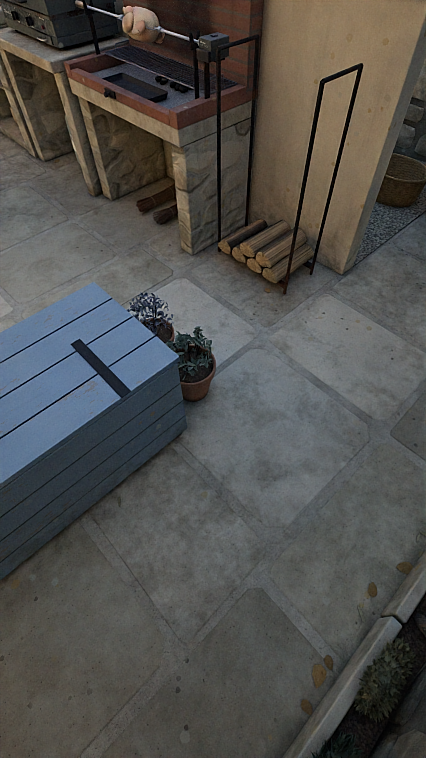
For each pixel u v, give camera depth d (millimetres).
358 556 1369
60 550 1390
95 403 1138
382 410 1719
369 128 1671
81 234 2520
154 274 2277
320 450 1608
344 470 1560
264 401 1752
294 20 1643
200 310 2099
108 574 1343
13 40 2348
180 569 1350
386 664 1031
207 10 1816
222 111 1885
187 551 1384
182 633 1241
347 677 1087
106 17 2248
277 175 2179
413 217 2588
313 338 1973
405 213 2617
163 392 1297
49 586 1323
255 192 2378
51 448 1058
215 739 1093
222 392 1783
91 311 1363
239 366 1871
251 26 1719
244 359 1896
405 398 1755
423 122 2653
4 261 2364
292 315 2074
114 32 2323
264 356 1906
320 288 2196
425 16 1327
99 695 1152
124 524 1441
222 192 2222
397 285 2200
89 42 2309
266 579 1332
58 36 2144
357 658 1134
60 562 1367
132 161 2676
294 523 1440
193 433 1661
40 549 1393
